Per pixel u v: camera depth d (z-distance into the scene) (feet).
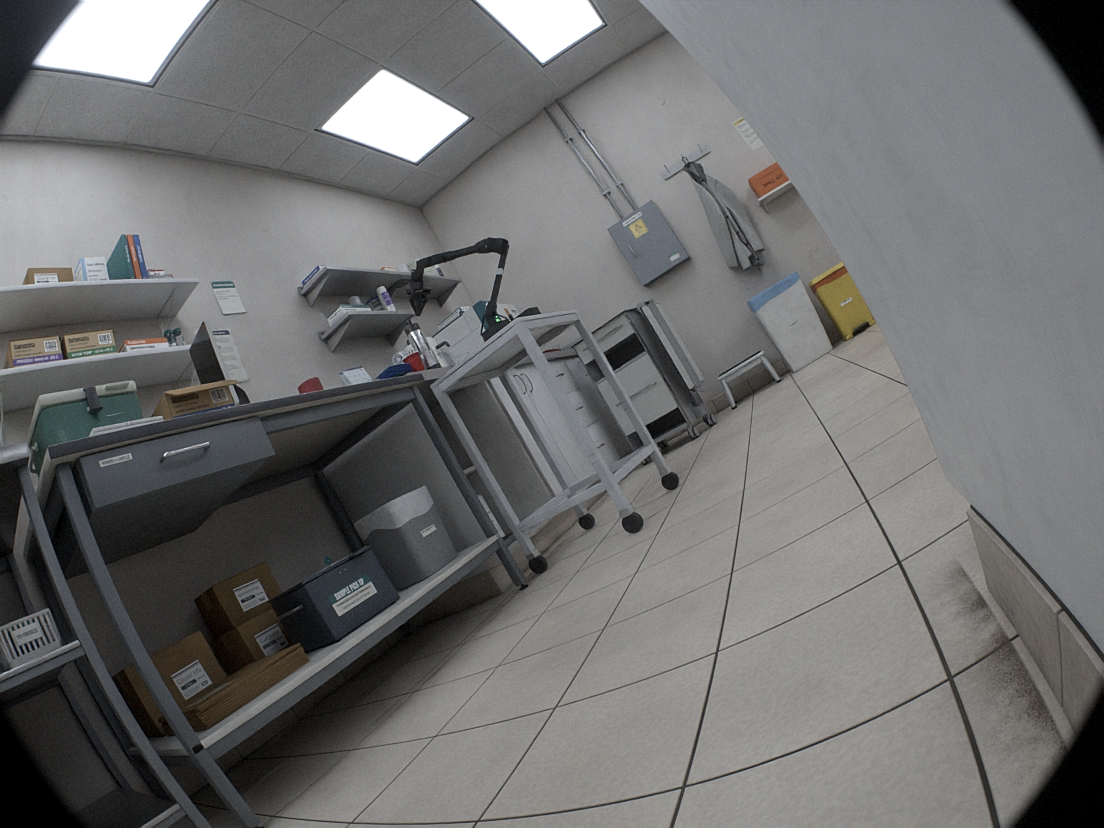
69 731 2.944
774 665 2.101
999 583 1.280
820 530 3.167
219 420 4.006
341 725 4.462
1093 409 0.475
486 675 4.117
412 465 7.265
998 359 0.805
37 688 2.811
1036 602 0.911
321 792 2.979
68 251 5.153
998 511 1.169
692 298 13.270
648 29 11.825
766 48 1.054
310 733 4.590
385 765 3.103
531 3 9.248
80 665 3.357
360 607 4.783
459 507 7.102
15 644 1.930
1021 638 1.117
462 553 6.560
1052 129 0.309
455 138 12.988
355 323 9.487
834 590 2.372
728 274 12.869
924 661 1.442
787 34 0.870
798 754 1.453
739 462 6.588
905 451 3.352
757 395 11.957
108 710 3.368
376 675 5.923
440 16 8.439
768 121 1.557
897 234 1.060
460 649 5.323
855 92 0.780
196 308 7.050
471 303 15.191
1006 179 0.470
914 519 2.428
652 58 12.525
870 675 1.596
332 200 11.683
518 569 6.693
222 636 4.728
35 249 4.613
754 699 1.945
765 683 2.010
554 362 11.943
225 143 8.358
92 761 2.975
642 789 1.750
